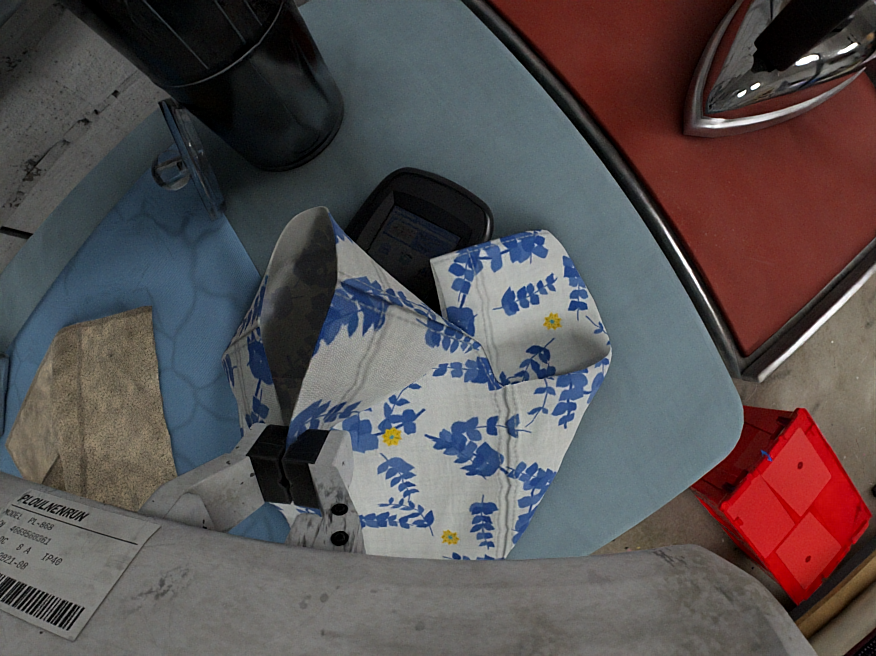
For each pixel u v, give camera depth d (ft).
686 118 0.644
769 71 0.498
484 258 0.524
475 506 0.568
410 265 0.544
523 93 0.628
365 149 0.641
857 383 3.302
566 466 0.600
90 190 0.685
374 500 0.554
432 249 0.543
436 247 0.543
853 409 3.293
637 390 0.597
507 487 0.550
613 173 0.709
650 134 0.667
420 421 0.538
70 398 0.590
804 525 2.489
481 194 0.625
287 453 0.295
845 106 0.635
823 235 0.633
